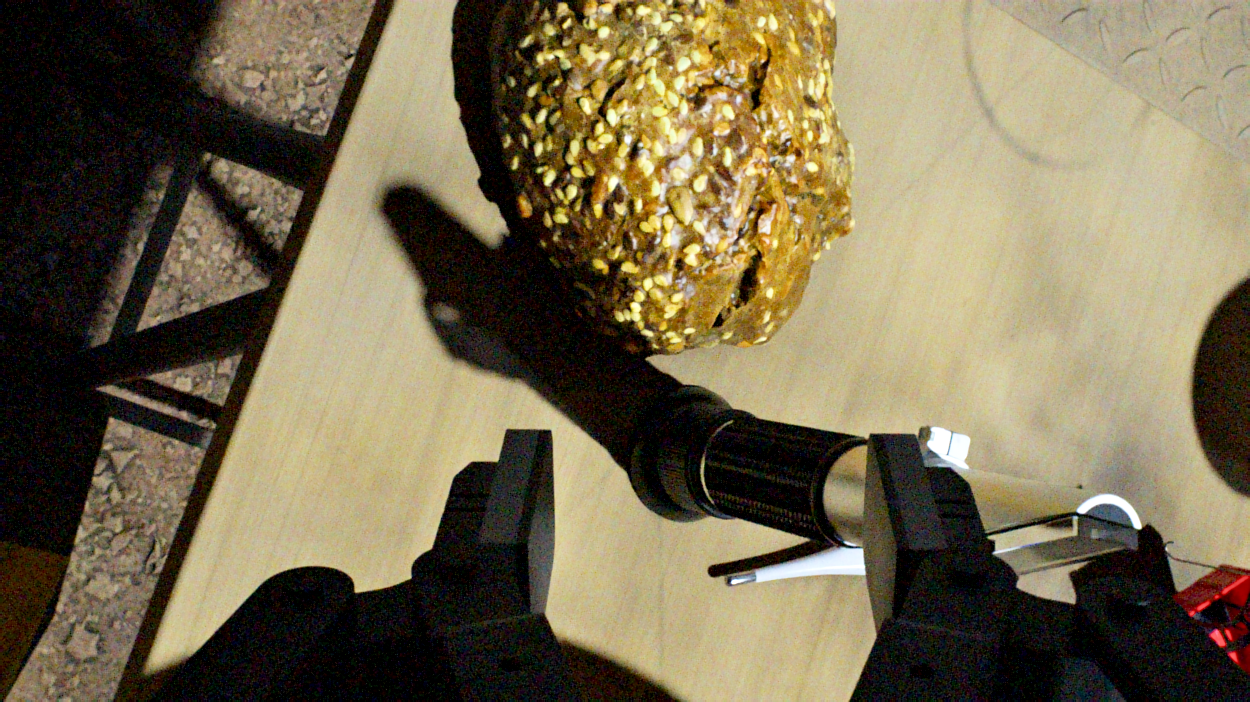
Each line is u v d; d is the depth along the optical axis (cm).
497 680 16.7
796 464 38.2
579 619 44.1
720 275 41.6
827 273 47.3
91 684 115.6
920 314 48.9
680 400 44.5
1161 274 53.6
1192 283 54.3
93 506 114.9
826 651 48.0
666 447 43.5
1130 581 19.4
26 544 92.7
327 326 40.2
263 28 118.7
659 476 43.9
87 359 84.4
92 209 113.7
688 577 45.6
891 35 47.8
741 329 44.1
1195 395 54.6
